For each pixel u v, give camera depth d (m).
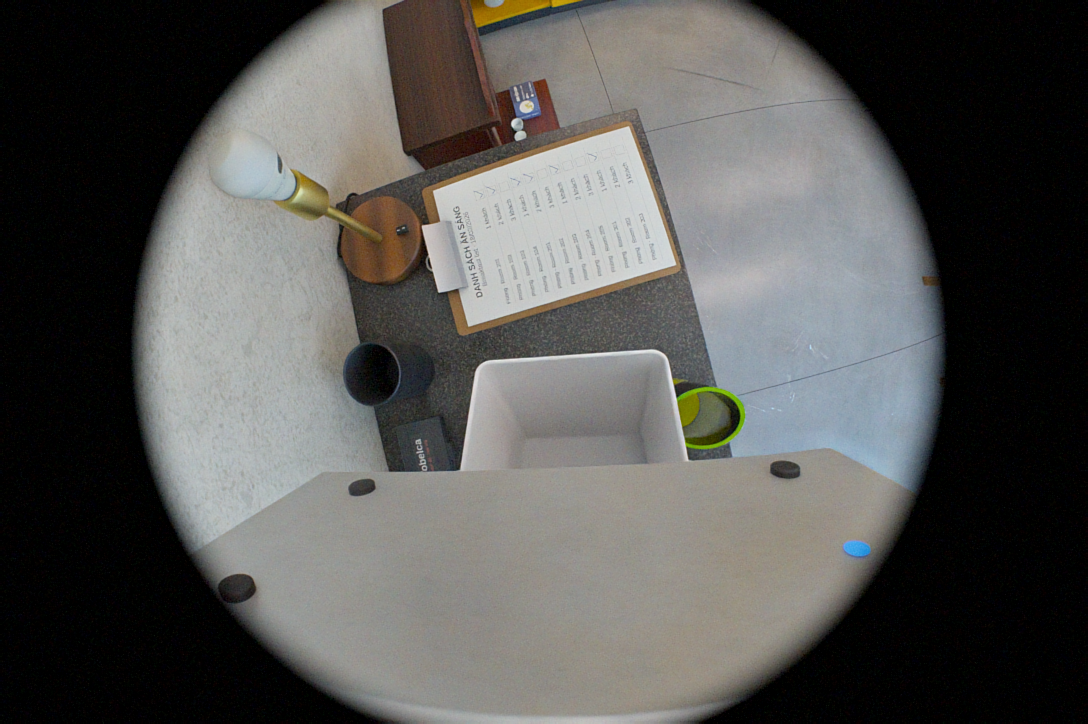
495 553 0.053
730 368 1.445
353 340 0.514
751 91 1.444
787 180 1.422
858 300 1.376
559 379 0.179
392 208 0.494
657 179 0.472
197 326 0.277
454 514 0.066
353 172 0.613
